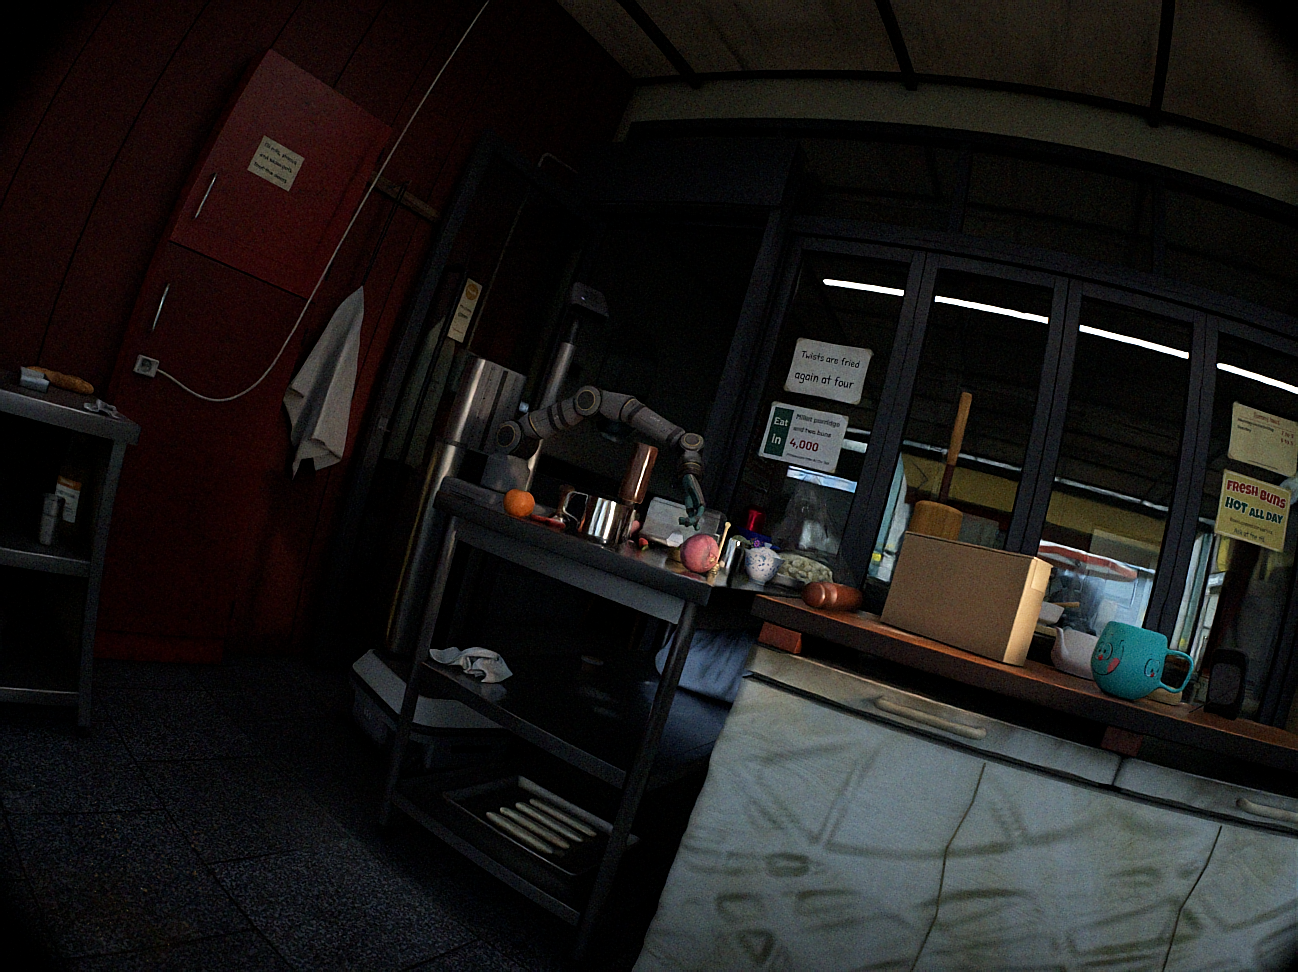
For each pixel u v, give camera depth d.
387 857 1.300
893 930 0.843
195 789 1.195
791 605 1.001
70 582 1.297
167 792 1.123
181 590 1.741
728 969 0.936
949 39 2.102
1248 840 0.621
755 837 0.964
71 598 1.279
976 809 0.831
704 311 5.351
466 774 1.605
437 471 2.008
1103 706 0.773
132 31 1.140
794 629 0.992
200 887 0.896
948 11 1.935
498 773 1.679
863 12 2.123
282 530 2.182
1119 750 0.751
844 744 0.936
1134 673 0.809
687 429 5.582
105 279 1.394
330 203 1.873
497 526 1.313
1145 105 1.924
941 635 1.070
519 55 2.453
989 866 0.800
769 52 2.599
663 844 1.543
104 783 1.012
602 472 4.717
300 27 1.616
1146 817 0.713
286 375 1.930
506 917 1.235
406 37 1.977
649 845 1.517
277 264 1.785
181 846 0.978
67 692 1.076
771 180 2.504
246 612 2.103
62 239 1.228
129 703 1.384
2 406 0.848
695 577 1.151
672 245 4.636
